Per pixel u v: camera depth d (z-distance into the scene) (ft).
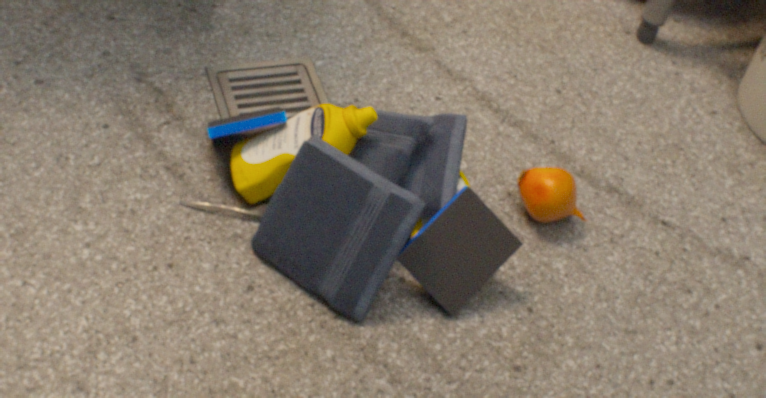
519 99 4.454
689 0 5.274
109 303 3.337
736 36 5.095
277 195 3.501
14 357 3.136
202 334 3.305
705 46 4.986
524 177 3.829
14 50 4.170
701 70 4.832
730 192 4.223
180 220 3.644
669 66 4.815
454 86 4.450
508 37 4.782
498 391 3.324
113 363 3.175
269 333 3.349
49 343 3.192
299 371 3.260
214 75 4.249
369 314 3.470
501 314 3.560
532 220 3.922
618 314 3.644
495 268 3.495
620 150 4.309
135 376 3.154
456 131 3.729
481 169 4.088
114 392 3.102
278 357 3.286
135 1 4.536
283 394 3.189
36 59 4.151
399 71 4.466
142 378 3.153
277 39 4.496
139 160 3.828
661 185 4.188
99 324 3.271
